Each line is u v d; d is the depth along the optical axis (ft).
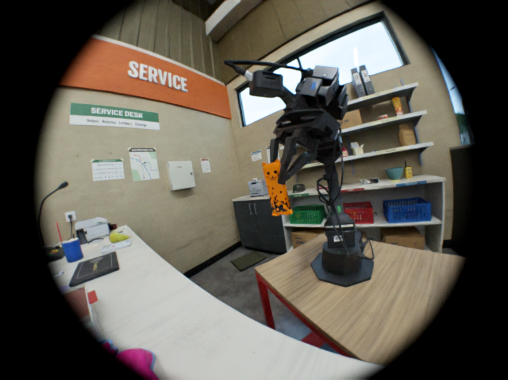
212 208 7.055
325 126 0.552
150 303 0.744
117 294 0.803
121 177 4.104
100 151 3.606
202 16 7.573
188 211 6.024
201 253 6.214
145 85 4.723
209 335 0.530
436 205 3.031
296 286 1.297
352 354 0.557
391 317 0.675
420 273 0.908
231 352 0.441
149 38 4.884
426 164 3.649
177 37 6.103
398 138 4.116
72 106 2.838
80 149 3.123
